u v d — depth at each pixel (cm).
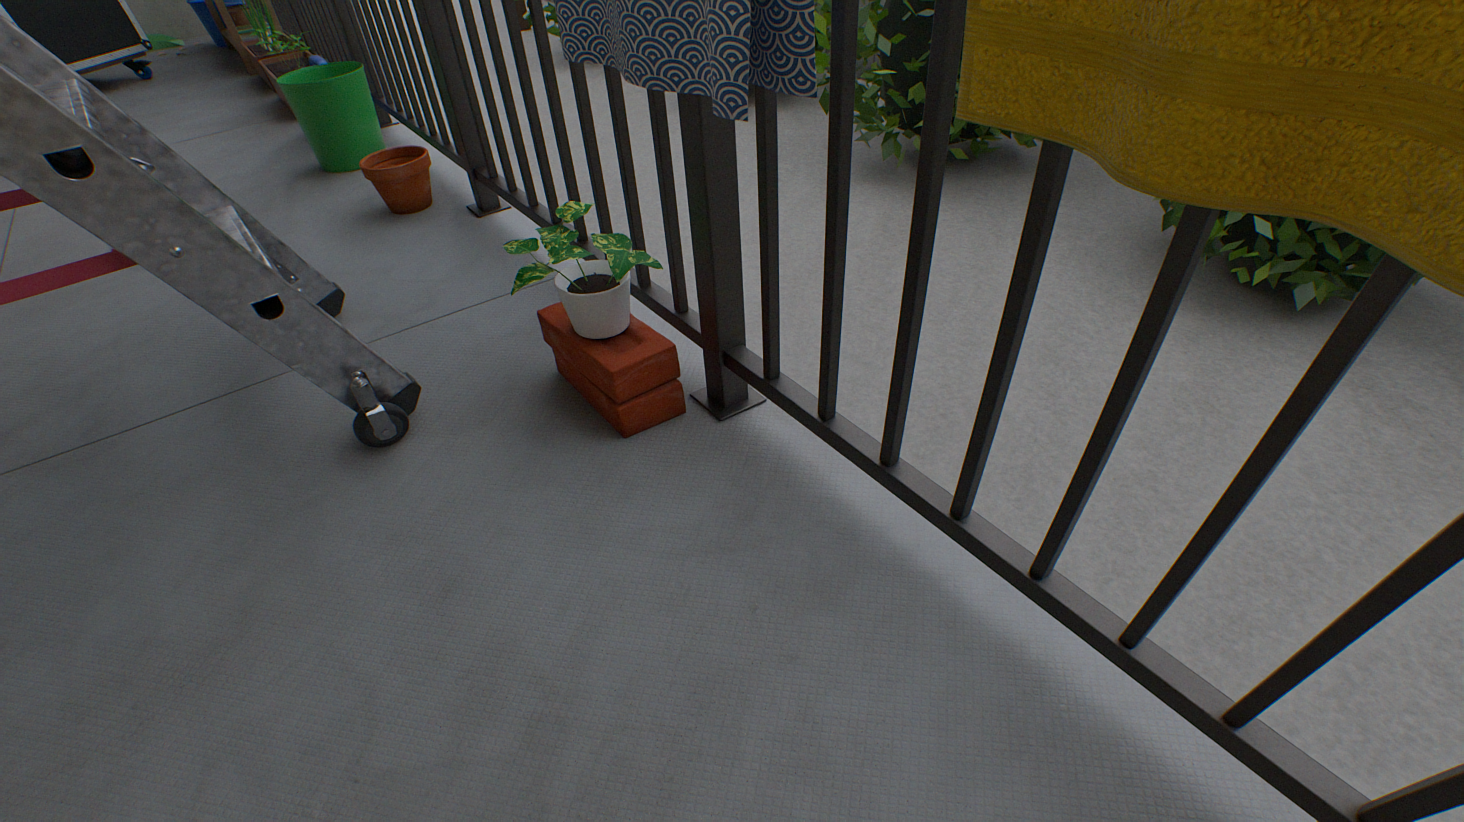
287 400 115.3
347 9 193.2
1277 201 27.4
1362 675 122.8
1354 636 44.4
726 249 89.6
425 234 159.9
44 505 98.5
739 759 68.3
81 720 72.8
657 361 100.6
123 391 119.7
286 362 92.8
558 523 92.9
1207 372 192.8
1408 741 113.6
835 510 92.6
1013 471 167.9
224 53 344.3
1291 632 130.5
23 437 111.0
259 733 71.3
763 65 55.1
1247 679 123.9
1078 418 180.8
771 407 108.6
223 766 68.6
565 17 66.6
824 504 93.5
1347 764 111.3
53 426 112.9
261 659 78.2
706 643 78.6
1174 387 188.5
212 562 89.4
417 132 187.6
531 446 104.3
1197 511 155.2
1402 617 131.3
